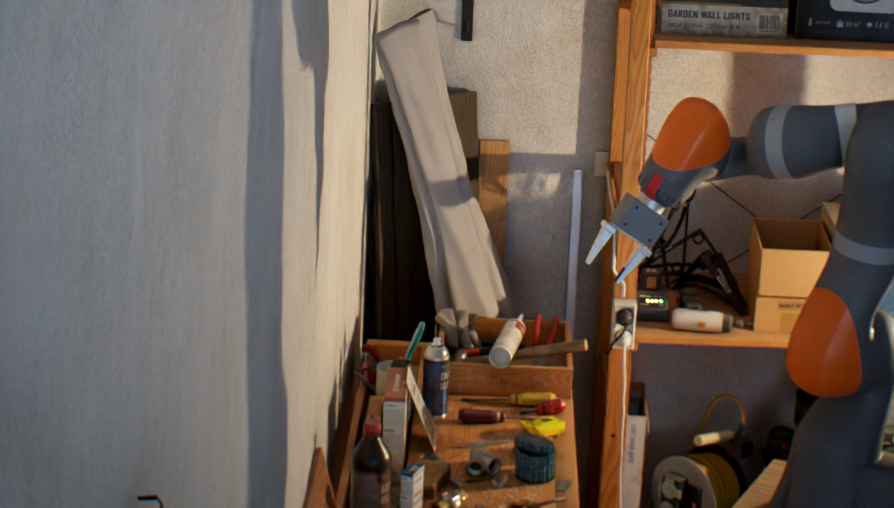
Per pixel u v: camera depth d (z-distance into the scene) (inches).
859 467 139.27
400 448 152.89
